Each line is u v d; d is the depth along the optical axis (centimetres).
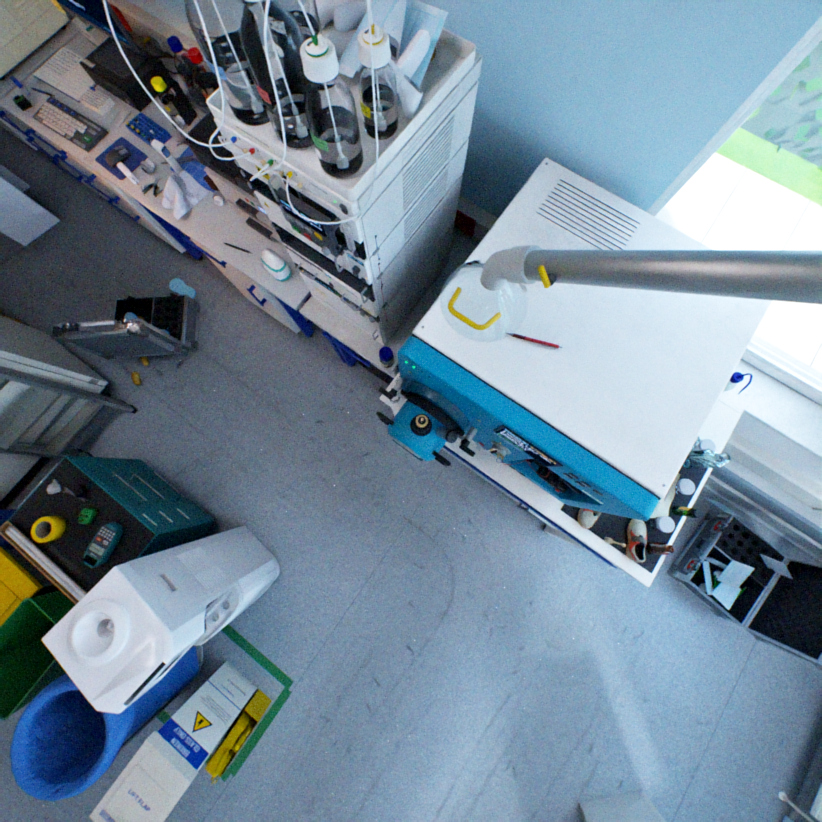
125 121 161.3
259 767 183.7
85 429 222.8
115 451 219.6
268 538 207.6
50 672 149.0
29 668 161.3
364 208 67.1
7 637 154.6
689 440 79.4
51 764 136.9
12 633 155.7
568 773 181.5
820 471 143.0
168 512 175.8
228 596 155.5
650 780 180.4
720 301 86.5
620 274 45.0
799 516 177.5
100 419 224.0
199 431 221.6
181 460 217.9
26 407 186.3
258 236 147.7
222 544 174.3
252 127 68.3
